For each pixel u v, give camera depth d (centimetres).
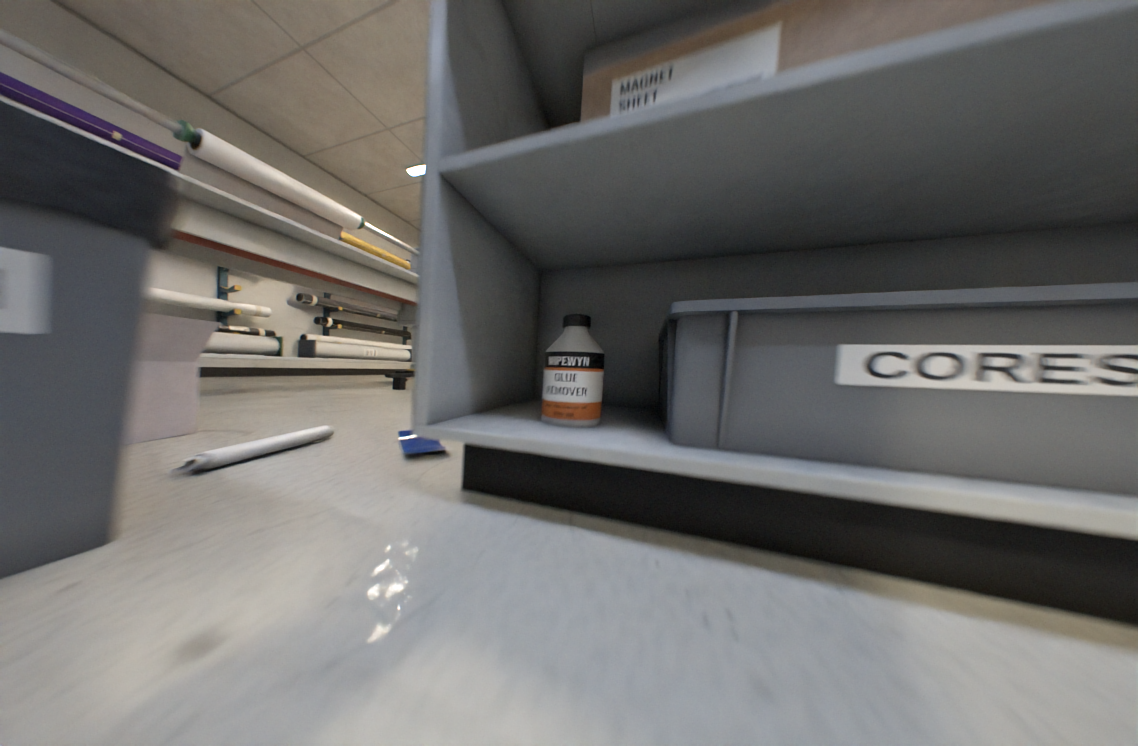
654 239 42.3
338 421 72.3
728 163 26.5
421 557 22.6
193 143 108.1
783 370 22.6
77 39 156.9
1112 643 17.0
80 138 18.9
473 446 34.2
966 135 22.6
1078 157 24.4
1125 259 34.1
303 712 12.4
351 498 31.9
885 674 14.8
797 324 22.3
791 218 35.4
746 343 23.4
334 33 161.3
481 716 12.5
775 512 24.3
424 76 183.8
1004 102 19.9
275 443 45.2
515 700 13.1
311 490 33.5
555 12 39.2
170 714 12.2
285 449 48.4
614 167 27.5
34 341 18.9
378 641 15.7
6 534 18.9
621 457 23.6
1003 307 18.7
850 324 21.2
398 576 20.5
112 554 21.7
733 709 13.0
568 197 32.6
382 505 30.6
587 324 33.6
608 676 14.3
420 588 19.4
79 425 20.9
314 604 17.9
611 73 27.2
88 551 22.0
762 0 36.2
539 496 31.5
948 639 16.9
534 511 30.4
